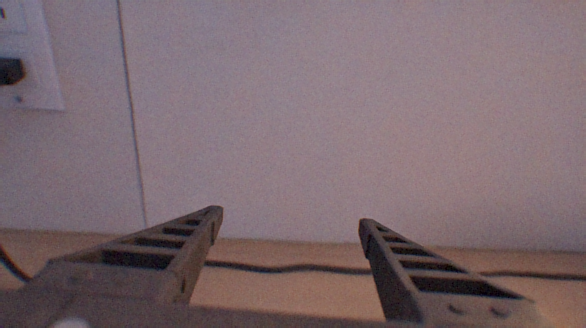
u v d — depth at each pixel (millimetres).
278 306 371
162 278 95
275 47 336
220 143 382
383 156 394
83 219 424
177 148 383
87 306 74
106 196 410
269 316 76
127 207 418
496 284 107
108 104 358
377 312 374
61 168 391
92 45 330
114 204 415
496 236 454
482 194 422
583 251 471
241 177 402
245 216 428
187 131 374
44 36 318
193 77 347
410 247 131
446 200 425
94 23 321
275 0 316
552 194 425
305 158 393
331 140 383
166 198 413
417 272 111
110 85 349
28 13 309
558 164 405
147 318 72
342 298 385
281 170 399
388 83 355
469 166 403
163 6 316
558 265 445
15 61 318
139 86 350
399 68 348
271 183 407
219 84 351
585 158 403
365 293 392
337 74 350
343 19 326
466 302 96
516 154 398
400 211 431
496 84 358
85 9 315
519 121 379
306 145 385
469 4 322
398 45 338
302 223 436
